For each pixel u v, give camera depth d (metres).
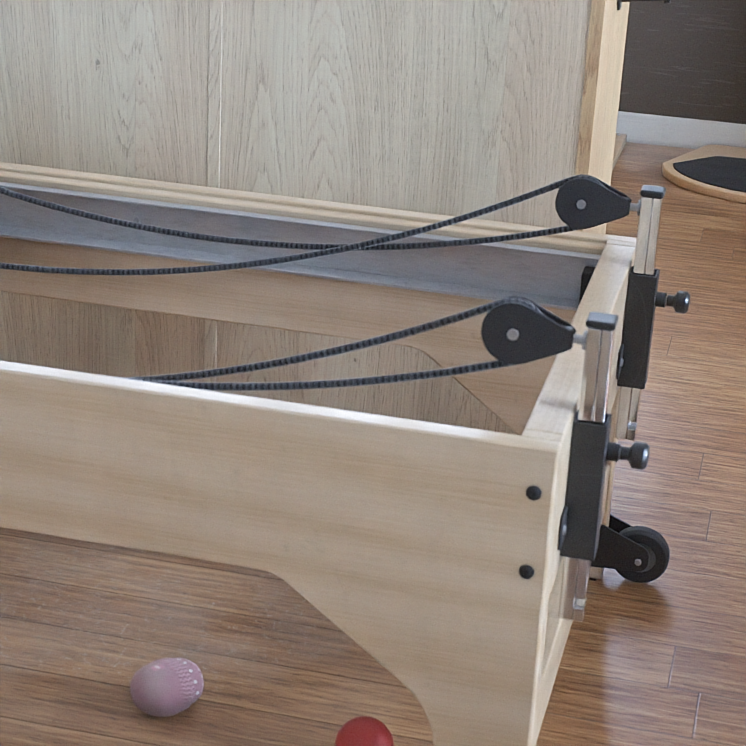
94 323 2.586
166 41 2.410
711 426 2.852
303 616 2.229
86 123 2.480
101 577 2.296
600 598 2.310
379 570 1.693
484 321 1.684
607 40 2.334
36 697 2.031
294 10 2.352
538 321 1.670
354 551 1.692
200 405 1.678
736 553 2.447
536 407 1.695
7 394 1.724
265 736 1.981
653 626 2.250
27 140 2.510
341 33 2.348
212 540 1.726
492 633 1.687
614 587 2.339
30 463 1.745
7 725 1.977
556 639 1.880
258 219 2.282
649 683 2.124
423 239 2.238
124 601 2.242
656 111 4.486
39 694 2.037
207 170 2.460
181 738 1.969
